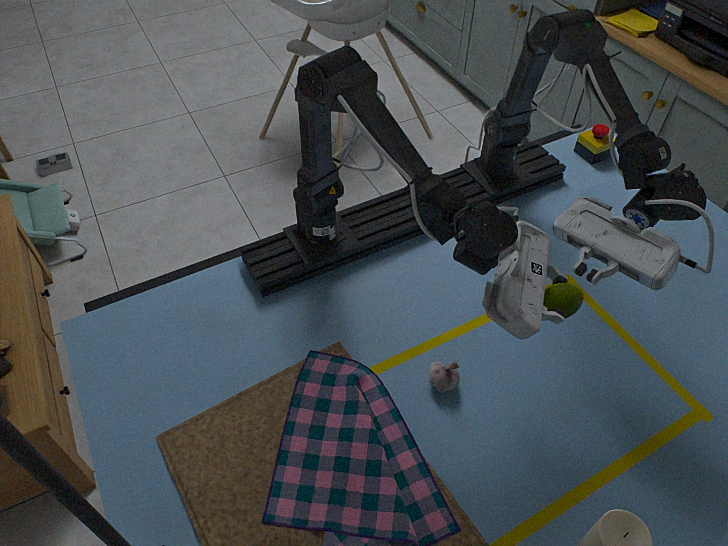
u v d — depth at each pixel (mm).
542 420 998
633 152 924
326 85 866
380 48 3575
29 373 1551
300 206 1136
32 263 2107
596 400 1024
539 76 1145
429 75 3364
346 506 892
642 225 954
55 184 2498
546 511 896
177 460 947
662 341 1107
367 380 1040
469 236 839
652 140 930
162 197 2655
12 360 1578
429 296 1181
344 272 1225
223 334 1119
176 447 962
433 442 972
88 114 3100
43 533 1680
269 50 3559
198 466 940
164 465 945
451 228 860
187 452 956
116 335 1117
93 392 1035
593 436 979
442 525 877
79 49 3568
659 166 930
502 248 812
